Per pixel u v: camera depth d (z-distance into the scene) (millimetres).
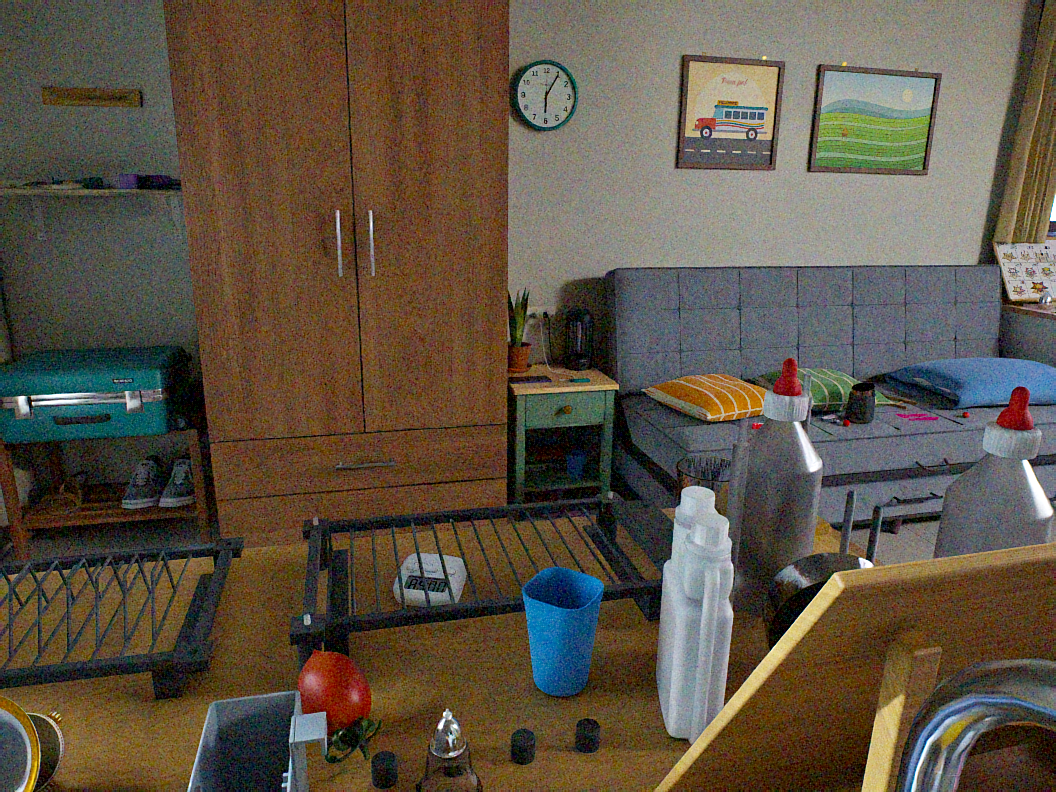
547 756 577
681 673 575
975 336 3166
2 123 2316
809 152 3022
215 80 1939
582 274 2928
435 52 2053
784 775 466
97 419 2156
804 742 413
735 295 2875
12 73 2287
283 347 2171
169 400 2244
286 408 2222
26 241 2424
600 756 578
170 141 2449
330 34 1976
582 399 2656
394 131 2083
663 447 2401
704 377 2645
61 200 2417
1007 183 3225
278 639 724
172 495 2410
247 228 2059
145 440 2692
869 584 265
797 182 3046
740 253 3071
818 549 886
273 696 496
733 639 734
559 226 2852
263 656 696
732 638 735
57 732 529
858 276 3005
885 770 305
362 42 2001
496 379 2360
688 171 2918
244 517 2282
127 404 2177
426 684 661
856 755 468
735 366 2892
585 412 2673
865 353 3033
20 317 2481
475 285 2261
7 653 691
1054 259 3368
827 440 2341
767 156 2974
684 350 2842
